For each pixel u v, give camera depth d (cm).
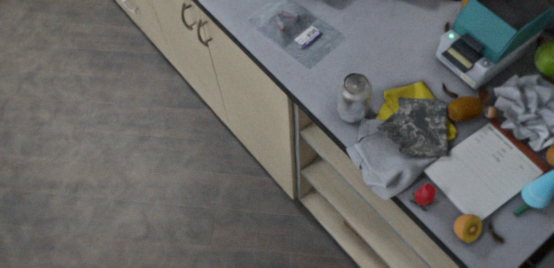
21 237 195.5
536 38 111.6
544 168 101.6
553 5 116.9
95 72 234.1
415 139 105.6
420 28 122.5
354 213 155.1
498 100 108.8
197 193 201.0
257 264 185.7
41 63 238.5
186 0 146.0
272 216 194.6
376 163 104.2
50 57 240.0
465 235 93.3
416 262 146.6
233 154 209.0
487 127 107.0
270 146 166.7
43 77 234.2
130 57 237.5
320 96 114.1
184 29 167.6
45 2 258.5
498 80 113.8
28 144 216.5
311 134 140.1
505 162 102.7
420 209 99.6
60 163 211.0
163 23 187.7
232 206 197.5
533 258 127.5
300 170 163.5
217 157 208.6
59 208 200.8
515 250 94.6
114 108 223.5
